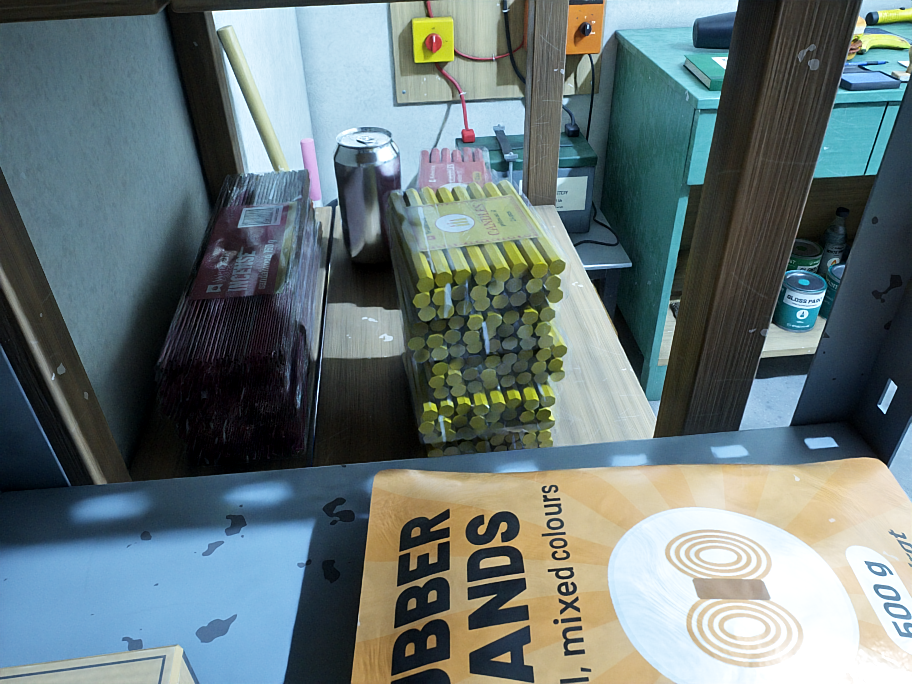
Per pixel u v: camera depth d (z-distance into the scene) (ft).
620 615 0.747
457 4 5.654
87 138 1.627
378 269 2.405
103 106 1.730
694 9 5.883
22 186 1.326
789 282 5.916
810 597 0.768
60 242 1.463
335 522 1.083
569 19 5.539
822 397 1.208
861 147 4.745
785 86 0.951
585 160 5.638
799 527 0.858
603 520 0.862
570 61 6.005
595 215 6.272
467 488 0.953
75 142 1.563
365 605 0.861
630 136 5.838
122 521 1.092
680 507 0.875
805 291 5.823
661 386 5.972
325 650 0.914
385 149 2.196
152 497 1.131
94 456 1.262
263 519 1.091
